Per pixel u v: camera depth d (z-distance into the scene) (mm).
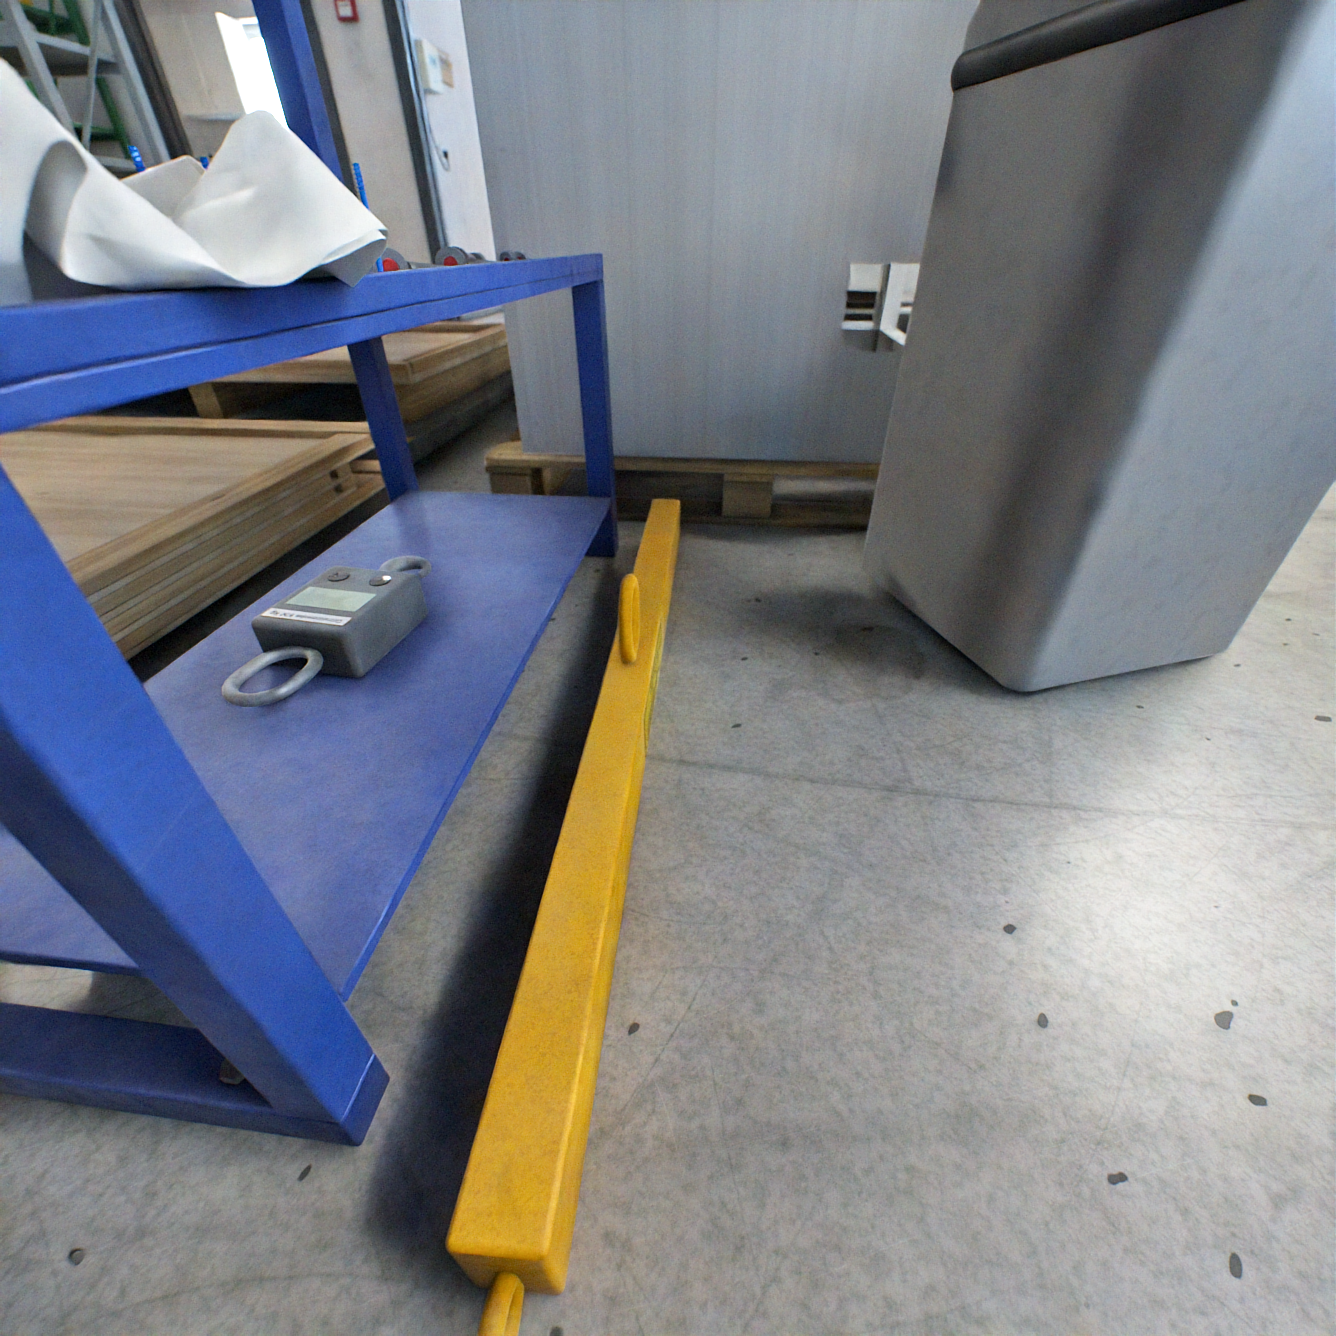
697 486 1387
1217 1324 314
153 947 249
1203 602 719
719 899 518
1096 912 506
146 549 768
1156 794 612
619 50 851
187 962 253
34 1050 388
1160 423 553
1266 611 908
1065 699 739
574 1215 343
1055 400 606
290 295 274
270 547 974
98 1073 377
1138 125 495
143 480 1046
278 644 587
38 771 187
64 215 190
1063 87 549
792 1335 312
